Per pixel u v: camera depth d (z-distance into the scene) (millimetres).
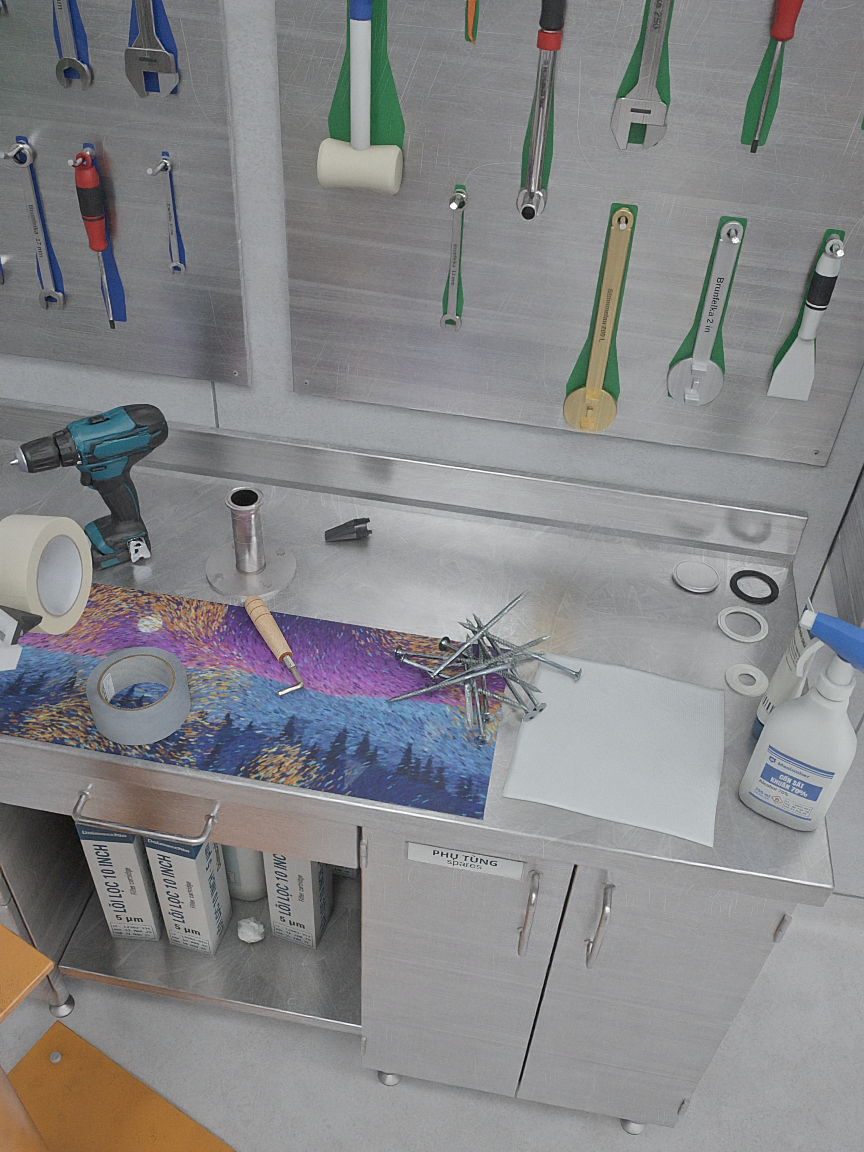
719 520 1403
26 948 1037
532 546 1426
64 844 1620
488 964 1323
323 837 1195
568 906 1201
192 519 1434
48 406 1486
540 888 1186
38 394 1488
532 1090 1555
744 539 1417
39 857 1536
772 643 1305
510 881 1187
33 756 1136
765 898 1123
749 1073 1780
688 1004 1303
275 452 1459
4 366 1466
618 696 1223
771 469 1357
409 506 1475
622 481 1412
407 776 1118
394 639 1275
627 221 1154
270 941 1710
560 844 1071
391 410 1401
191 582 1337
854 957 1955
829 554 1430
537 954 1285
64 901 1652
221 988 1645
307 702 1191
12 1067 1725
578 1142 1682
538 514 1450
